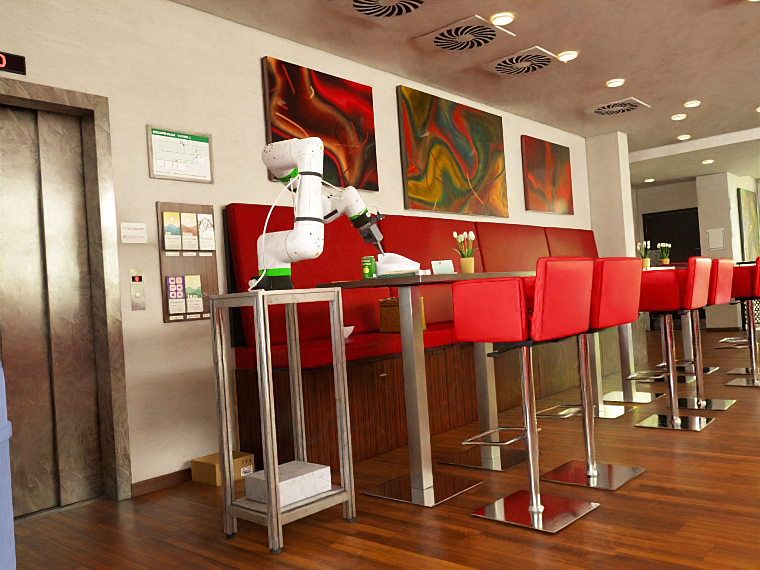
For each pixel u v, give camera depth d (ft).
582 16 14.574
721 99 22.325
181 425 12.204
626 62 17.863
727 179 35.339
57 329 11.120
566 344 19.883
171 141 12.365
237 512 8.864
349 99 15.955
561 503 9.444
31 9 10.598
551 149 24.089
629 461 11.538
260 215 13.466
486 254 19.762
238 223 13.007
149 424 11.724
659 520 8.646
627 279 10.447
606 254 26.440
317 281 14.278
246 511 8.730
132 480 11.424
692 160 31.197
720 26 15.710
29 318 10.917
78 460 11.258
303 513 8.703
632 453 12.054
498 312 8.698
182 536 9.249
